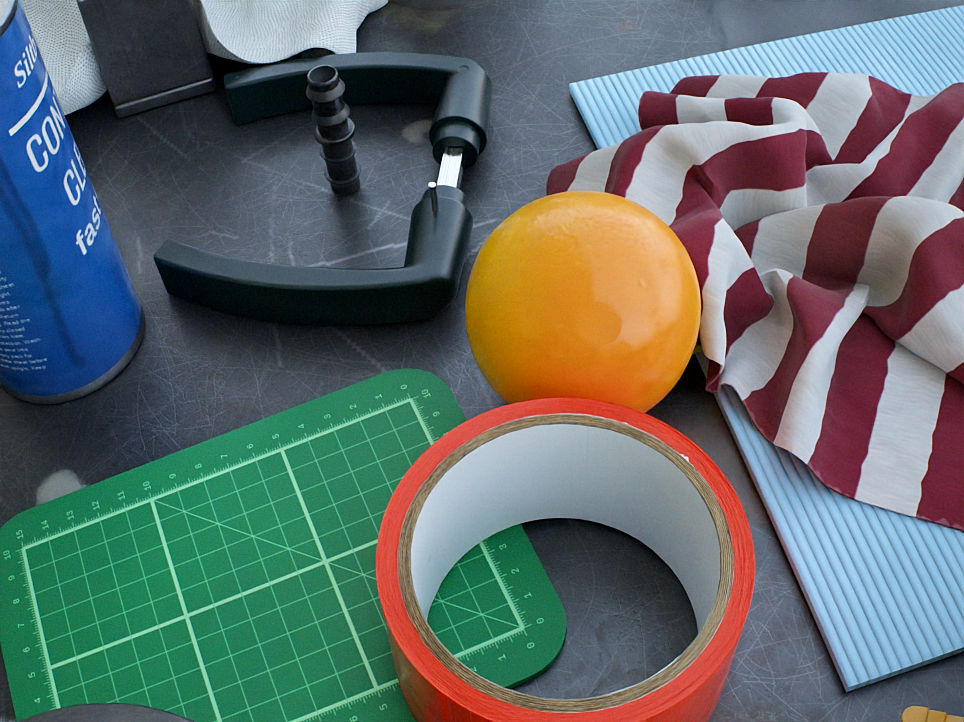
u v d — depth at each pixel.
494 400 0.448
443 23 0.596
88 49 0.546
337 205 0.520
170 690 0.381
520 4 0.601
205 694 0.379
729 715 0.364
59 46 0.589
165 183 0.540
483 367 0.404
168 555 0.414
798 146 0.459
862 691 0.364
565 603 0.394
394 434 0.438
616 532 0.409
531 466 0.384
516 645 0.382
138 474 0.436
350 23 0.570
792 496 0.405
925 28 0.558
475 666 0.379
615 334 0.377
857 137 0.503
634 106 0.536
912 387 0.426
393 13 0.605
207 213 0.525
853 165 0.471
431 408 0.444
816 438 0.405
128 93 0.563
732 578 0.333
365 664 0.382
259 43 0.578
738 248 0.429
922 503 0.396
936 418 0.417
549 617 0.387
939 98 0.492
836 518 0.398
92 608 0.402
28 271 0.413
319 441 0.439
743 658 0.375
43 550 0.419
